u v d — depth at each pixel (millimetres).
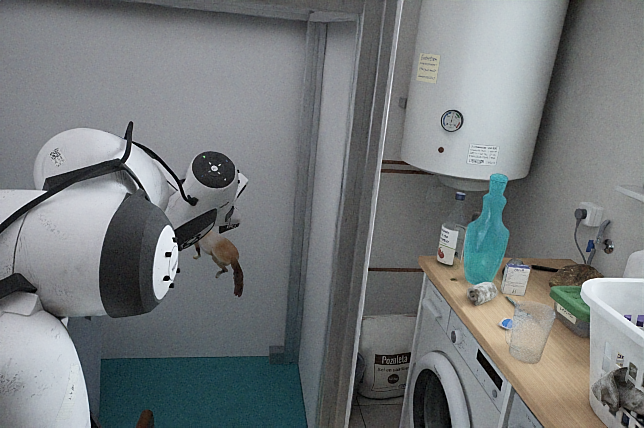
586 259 1908
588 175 1913
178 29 1136
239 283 1138
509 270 1616
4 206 430
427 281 1896
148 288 438
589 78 1929
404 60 2303
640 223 1669
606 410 1088
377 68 635
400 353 2427
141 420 1028
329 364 770
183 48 1151
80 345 1059
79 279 420
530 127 1943
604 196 1829
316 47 1161
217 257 1105
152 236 440
